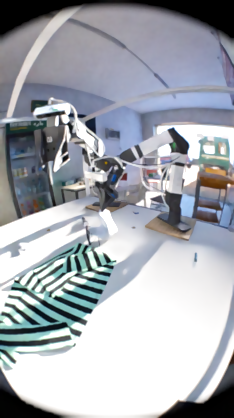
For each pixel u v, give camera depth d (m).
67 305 0.259
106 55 0.927
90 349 0.156
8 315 0.181
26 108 1.408
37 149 0.262
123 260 0.423
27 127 1.179
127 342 0.172
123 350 0.154
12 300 0.235
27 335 0.147
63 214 0.839
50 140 0.282
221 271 0.299
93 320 0.226
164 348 0.145
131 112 3.448
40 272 0.345
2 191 1.576
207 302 0.221
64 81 1.507
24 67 0.164
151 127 3.862
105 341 0.176
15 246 0.490
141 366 0.114
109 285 0.327
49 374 0.078
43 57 0.664
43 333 0.166
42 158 0.284
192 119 2.840
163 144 0.465
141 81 1.731
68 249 0.486
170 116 3.256
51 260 0.407
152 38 0.480
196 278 0.305
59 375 0.083
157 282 0.322
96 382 0.081
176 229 0.560
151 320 0.217
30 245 0.506
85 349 0.154
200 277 0.304
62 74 1.261
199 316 0.193
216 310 0.189
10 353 0.087
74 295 0.291
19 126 1.091
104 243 0.522
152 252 0.449
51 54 0.660
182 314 0.213
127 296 0.289
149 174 2.818
